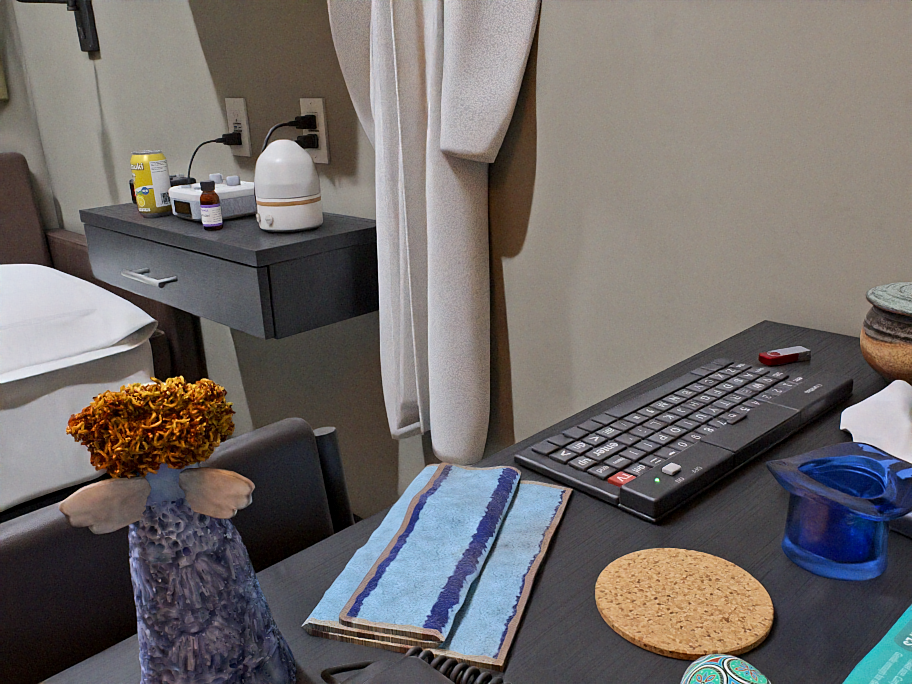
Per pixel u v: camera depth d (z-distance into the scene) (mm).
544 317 1254
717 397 749
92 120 2242
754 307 1006
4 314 1850
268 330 1316
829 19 867
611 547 548
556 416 1288
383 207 1299
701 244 1035
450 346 1257
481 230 1247
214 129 1804
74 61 2227
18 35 2449
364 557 534
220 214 1442
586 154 1124
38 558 487
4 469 1825
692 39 978
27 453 1857
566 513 591
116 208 1728
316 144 1535
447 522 557
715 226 1016
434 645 454
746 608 474
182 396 363
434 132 1169
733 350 901
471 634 465
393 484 1657
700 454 628
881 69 844
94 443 354
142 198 1578
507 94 1135
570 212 1168
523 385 1322
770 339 930
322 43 1467
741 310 1019
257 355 1923
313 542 617
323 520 623
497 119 1138
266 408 1957
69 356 1880
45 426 1865
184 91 1854
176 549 385
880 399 696
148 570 389
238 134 1716
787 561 526
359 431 1697
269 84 1614
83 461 1928
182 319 2069
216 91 1759
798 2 885
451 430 1300
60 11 2208
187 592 388
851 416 706
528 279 1257
